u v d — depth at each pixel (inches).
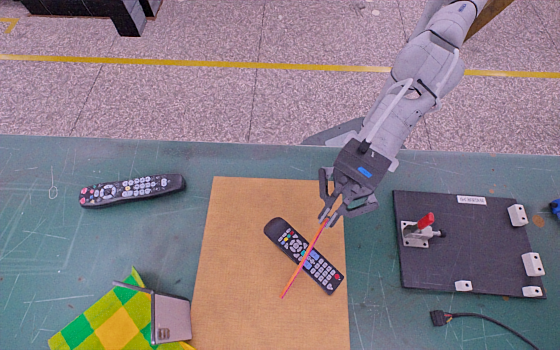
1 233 24.82
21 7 86.22
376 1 87.82
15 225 25.15
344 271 23.27
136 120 66.88
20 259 23.82
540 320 21.80
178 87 71.61
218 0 87.93
